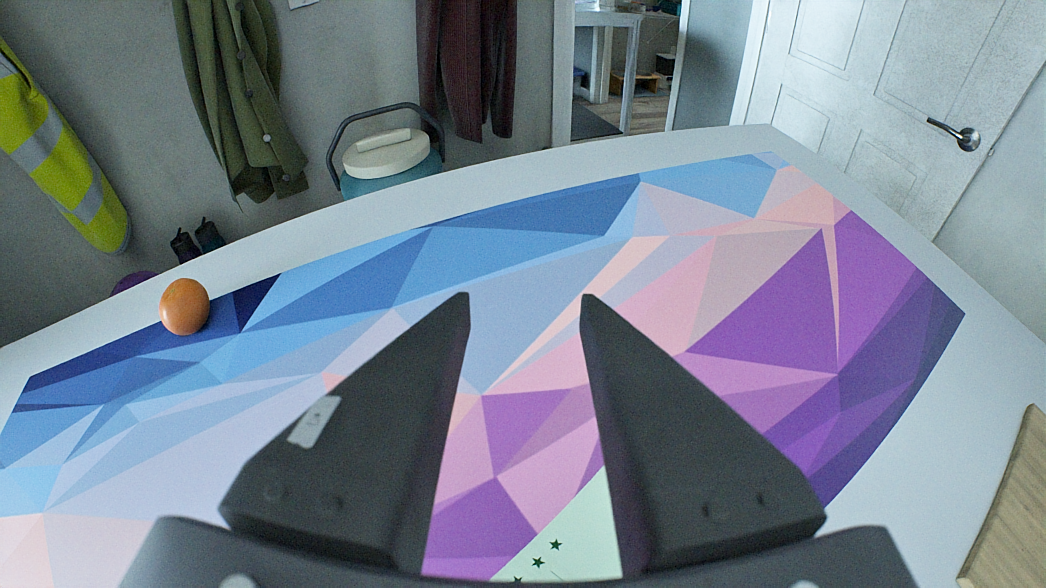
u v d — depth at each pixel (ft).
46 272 2.021
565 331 1.097
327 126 2.748
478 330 1.103
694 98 6.404
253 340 1.068
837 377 0.939
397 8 2.326
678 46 6.114
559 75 3.190
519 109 3.347
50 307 2.203
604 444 0.306
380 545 0.165
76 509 0.589
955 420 0.770
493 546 0.706
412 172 2.494
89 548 0.531
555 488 0.797
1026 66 1.263
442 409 0.312
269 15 1.869
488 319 1.130
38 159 1.262
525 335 1.090
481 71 2.668
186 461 0.764
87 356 0.972
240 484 0.179
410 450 0.231
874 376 0.924
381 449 0.225
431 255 1.322
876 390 0.889
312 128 2.699
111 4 1.297
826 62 2.959
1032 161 1.581
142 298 1.212
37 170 1.282
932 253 1.377
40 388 0.841
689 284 1.216
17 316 2.025
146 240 2.482
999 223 1.974
